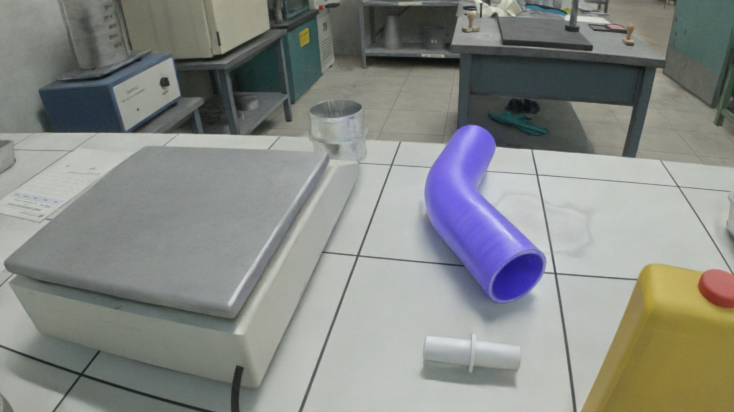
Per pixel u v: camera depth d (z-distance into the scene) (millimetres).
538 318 378
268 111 2668
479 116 2463
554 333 363
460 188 448
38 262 314
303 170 420
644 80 1367
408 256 458
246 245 326
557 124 2350
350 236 490
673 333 167
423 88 3510
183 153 466
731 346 159
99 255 320
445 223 433
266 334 320
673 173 581
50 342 364
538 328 369
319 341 369
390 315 391
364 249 470
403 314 391
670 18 6752
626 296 392
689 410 185
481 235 392
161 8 2018
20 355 349
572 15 1499
